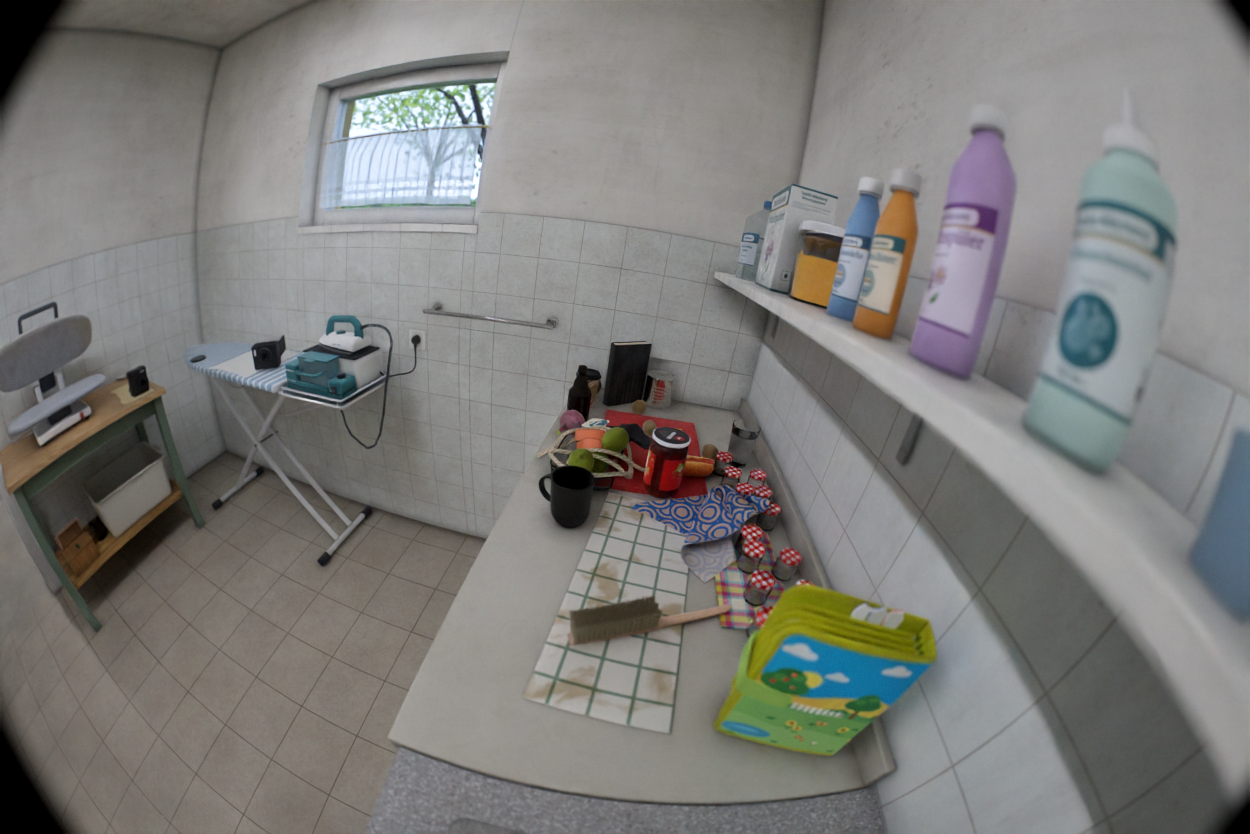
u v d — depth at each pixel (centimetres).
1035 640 22.0
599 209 126.4
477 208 135.5
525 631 53.7
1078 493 10.1
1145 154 6.8
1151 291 8.7
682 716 44.7
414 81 111.6
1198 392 9.8
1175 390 12.2
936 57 39.8
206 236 123.4
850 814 29.9
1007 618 26.5
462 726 37.3
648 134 115.0
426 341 147.0
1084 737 11.6
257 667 83.9
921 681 35.3
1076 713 13.8
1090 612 17.0
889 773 31.5
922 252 52.3
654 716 44.0
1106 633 14.5
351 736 80.6
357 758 74.7
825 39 89.3
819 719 36.1
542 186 123.4
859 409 68.2
